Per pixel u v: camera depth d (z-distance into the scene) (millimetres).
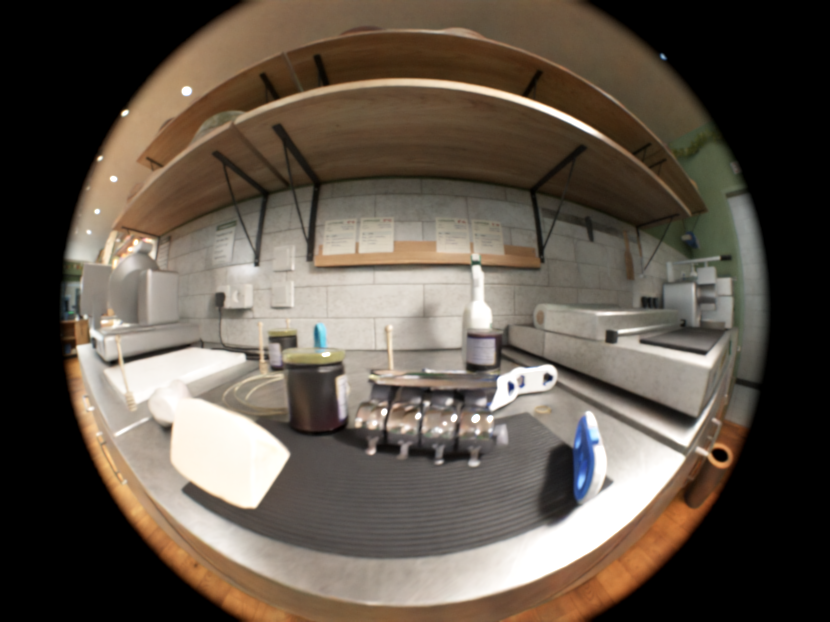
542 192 634
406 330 630
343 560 57
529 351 502
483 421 153
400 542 73
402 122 365
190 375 240
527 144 398
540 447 151
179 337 418
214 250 577
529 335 504
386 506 103
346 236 605
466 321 472
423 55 352
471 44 282
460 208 625
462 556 62
